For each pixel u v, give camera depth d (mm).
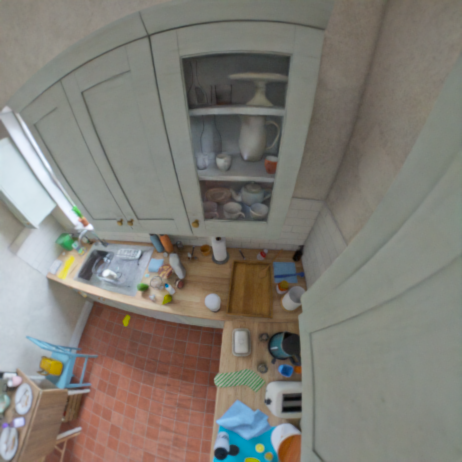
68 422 706
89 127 342
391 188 160
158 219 687
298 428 486
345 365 201
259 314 960
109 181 521
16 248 774
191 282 1132
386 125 335
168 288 997
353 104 442
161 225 713
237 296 1048
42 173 817
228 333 893
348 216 647
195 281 1137
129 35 162
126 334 1584
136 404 1054
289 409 491
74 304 1472
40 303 992
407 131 260
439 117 65
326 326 290
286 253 1280
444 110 57
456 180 60
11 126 438
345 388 177
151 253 1305
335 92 427
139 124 366
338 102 456
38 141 333
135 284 1111
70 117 300
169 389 1216
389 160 363
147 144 419
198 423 990
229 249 1324
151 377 1283
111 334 1559
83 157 426
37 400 461
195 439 869
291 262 1221
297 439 367
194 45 205
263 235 714
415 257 111
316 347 321
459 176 56
